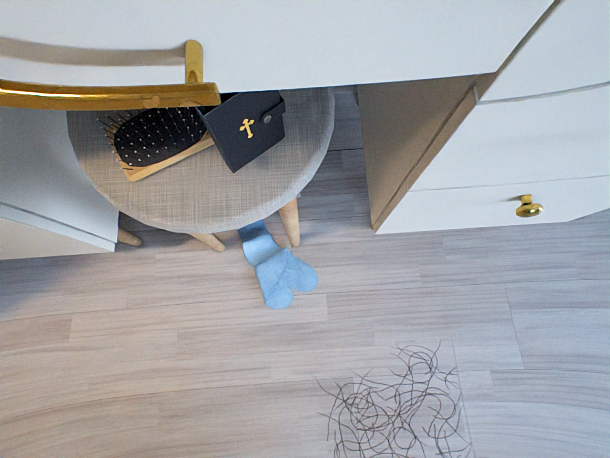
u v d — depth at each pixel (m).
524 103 0.285
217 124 0.326
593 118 0.323
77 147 0.433
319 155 0.433
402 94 0.459
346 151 0.928
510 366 0.797
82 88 0.189
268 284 0.834
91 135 0.436
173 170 0.424
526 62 0.240
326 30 0.198
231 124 0.340
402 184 0.494
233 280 0.849
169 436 0.771
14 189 0.488
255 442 0.765
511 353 0.803
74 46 0.204
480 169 0.410
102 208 0.669
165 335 0.820
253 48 0.207
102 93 0.189
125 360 0.809
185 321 0.827
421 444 0.761
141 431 0.774
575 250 0.858
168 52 0.207
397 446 0.761
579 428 0.772
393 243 0.866
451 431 0.767
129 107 0.197
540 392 0.785
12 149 0.494
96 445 0.771
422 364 0.799
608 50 0.246
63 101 0.191
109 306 0.838
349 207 0.890
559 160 0.404
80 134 0.436
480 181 0.449
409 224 0.644
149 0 0.177
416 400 0.781
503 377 0.792
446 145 0.344
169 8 0.180
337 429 0.769
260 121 0.363
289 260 0.854
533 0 0.198
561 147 0.371
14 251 0.644
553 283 0.840
